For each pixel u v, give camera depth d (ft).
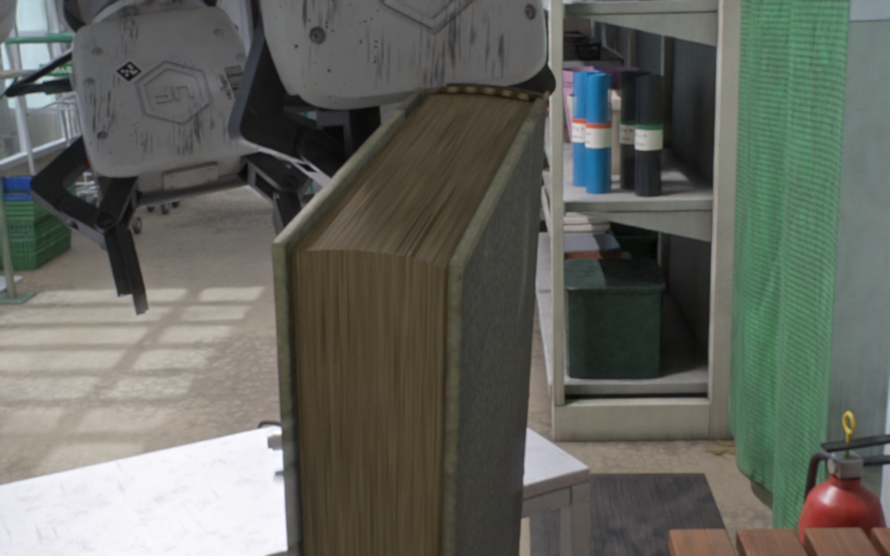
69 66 16.531
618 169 9.958
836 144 5.913
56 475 3.903
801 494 6.628
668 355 9.826
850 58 7.823
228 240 16.848
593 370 9.265
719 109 8.460
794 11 6.294
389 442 0.878
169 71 1.955
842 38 5.780
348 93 1.143
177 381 10.817
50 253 15.845
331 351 0.849
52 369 11.260
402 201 0.905
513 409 1.173
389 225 0.859
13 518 3.591
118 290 1.837
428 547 0.900
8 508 3.662
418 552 0.910
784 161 7.130
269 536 3.428
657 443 9.077
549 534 7.597
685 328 10.570
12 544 3.421
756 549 4.609
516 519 1.332
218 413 9.971
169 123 1.906
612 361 9.231
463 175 0.966
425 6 1.185
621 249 12.180
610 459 8.798
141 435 9.523
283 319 0.822
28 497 3.738
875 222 8.093
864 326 8.287
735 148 8.524
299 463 0.887
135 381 10.849
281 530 3.464
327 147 1.198
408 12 1.171
